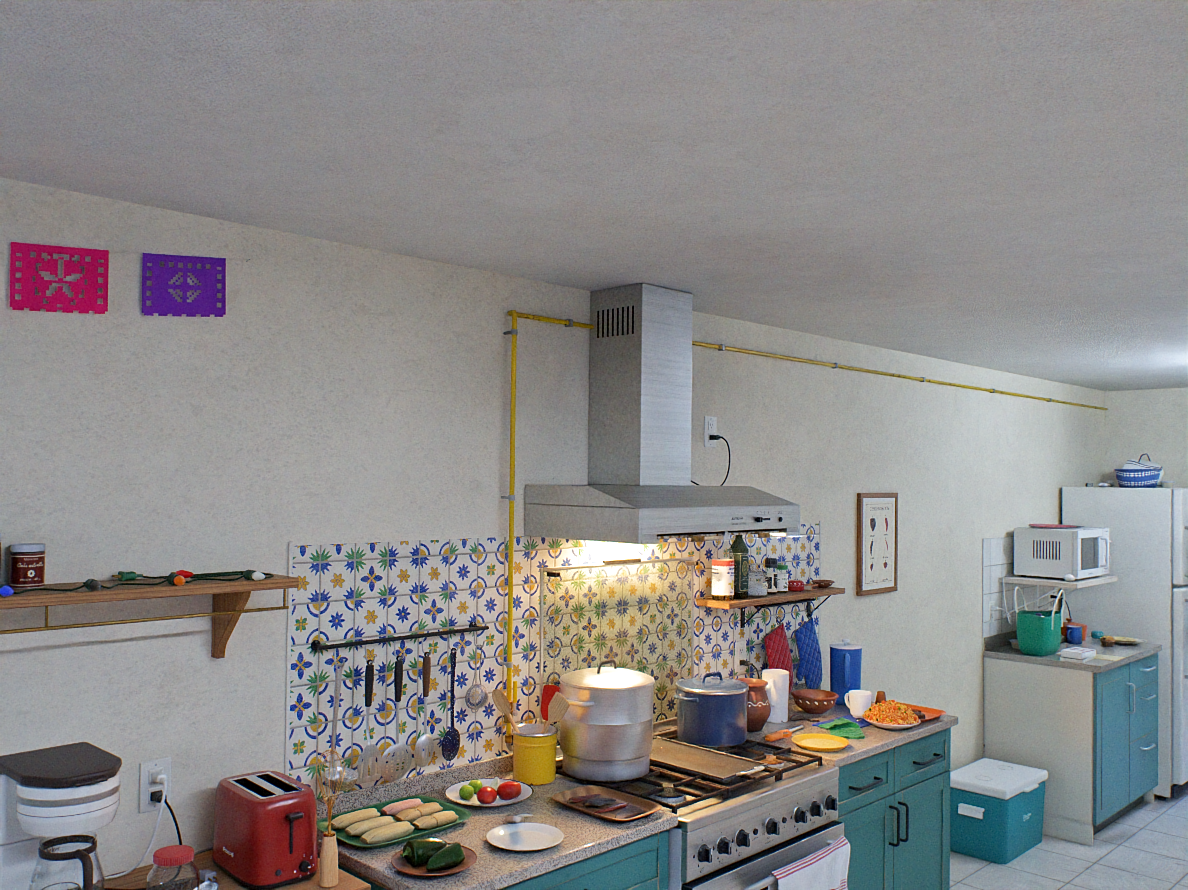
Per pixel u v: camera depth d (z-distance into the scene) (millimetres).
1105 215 2353
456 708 2993
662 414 3300
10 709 2162
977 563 5465
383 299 2831
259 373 2570
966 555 5372
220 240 2500
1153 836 5242
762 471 4087
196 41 1464
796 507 3402
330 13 1370
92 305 2272
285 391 2620
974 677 5430
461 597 3010
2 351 2157
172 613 2409
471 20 1387
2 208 2159
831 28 1397
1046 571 5561
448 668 2974
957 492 5304
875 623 4703
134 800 2343
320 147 1937
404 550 2869
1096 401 6757
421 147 1930
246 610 2340
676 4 1332
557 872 2464
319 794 2674
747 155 1954
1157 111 1689
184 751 2426
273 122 1801
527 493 3182
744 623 3968
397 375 2862
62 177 2152
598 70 1553
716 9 1345
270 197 2293
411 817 2621
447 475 2982
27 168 2090
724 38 1434
